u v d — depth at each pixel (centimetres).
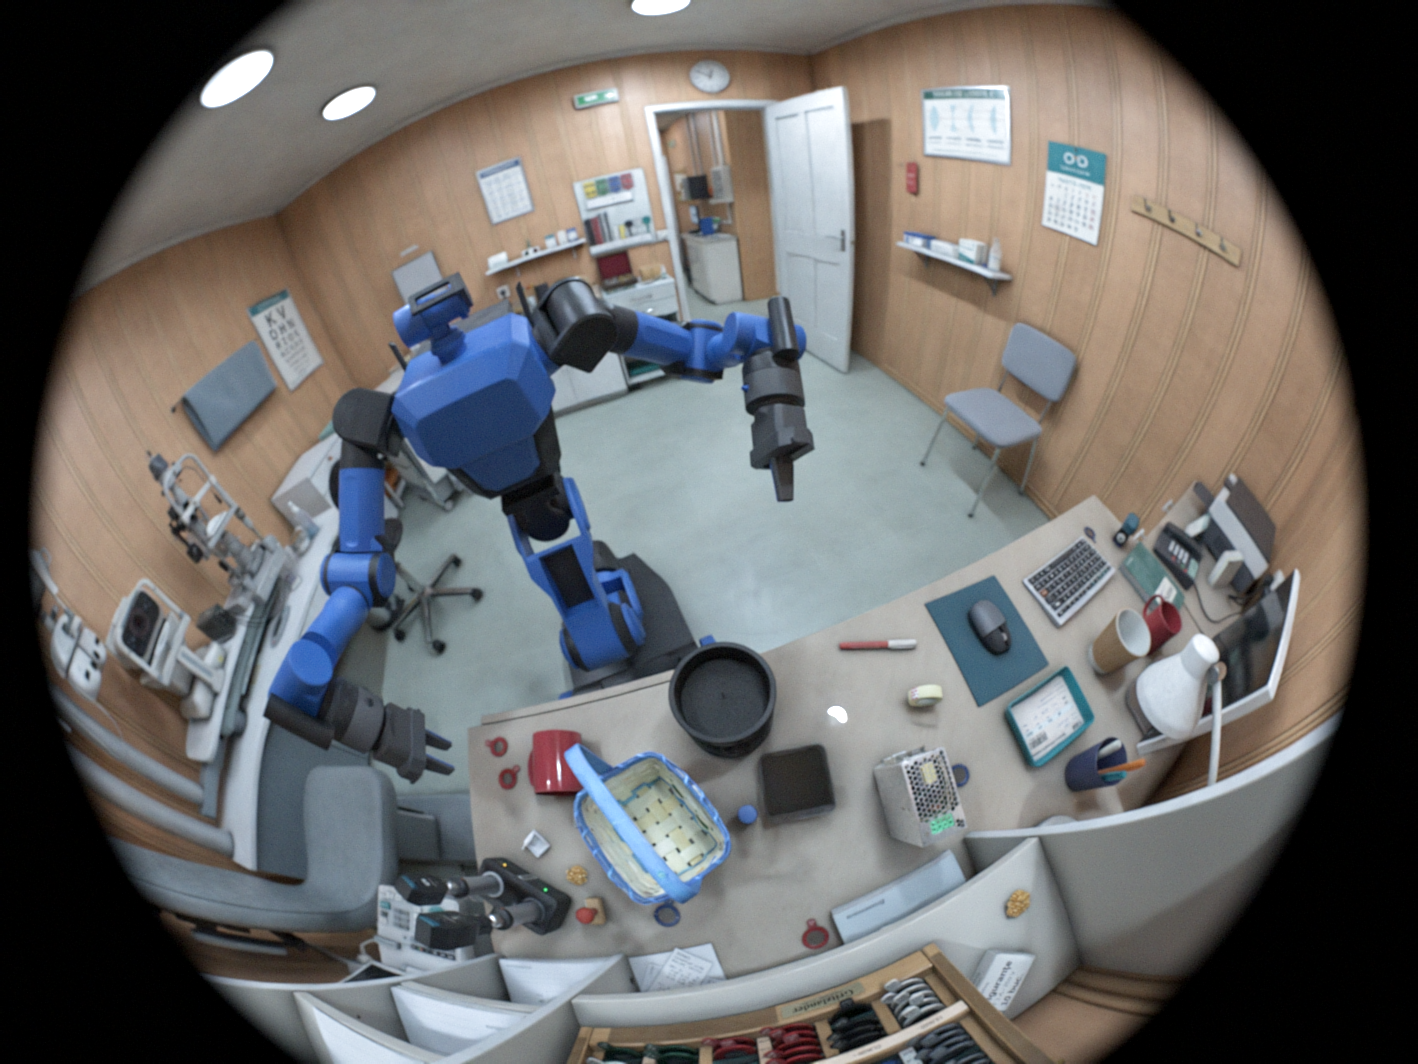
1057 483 145.9
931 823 32.2
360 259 171.2
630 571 152.9
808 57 140.5
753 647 142.3
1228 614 36.0
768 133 195.5
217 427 91.4
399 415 48.7
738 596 158.2
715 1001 18.3
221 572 93.8
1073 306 101.4
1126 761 28.1
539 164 176.2
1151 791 26.4
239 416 106.5
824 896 36.6
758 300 412.4
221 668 63.7
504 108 136.2
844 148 149.1
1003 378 154.1
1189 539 49.4
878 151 158.0
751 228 350.4
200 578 79.1
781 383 49.7
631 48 122.2
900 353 241.2
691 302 436.6
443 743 46.2
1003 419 142.5
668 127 390.2
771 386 49.8
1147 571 52.5
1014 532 154.6
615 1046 12.6
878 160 163.1
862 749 50.5
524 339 52.8
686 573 169.5
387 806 68.1
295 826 60.2
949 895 22.3
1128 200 47.2
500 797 50.8
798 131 169.2
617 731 58.0
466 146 147.6
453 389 49.4
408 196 156.3
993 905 19.0
